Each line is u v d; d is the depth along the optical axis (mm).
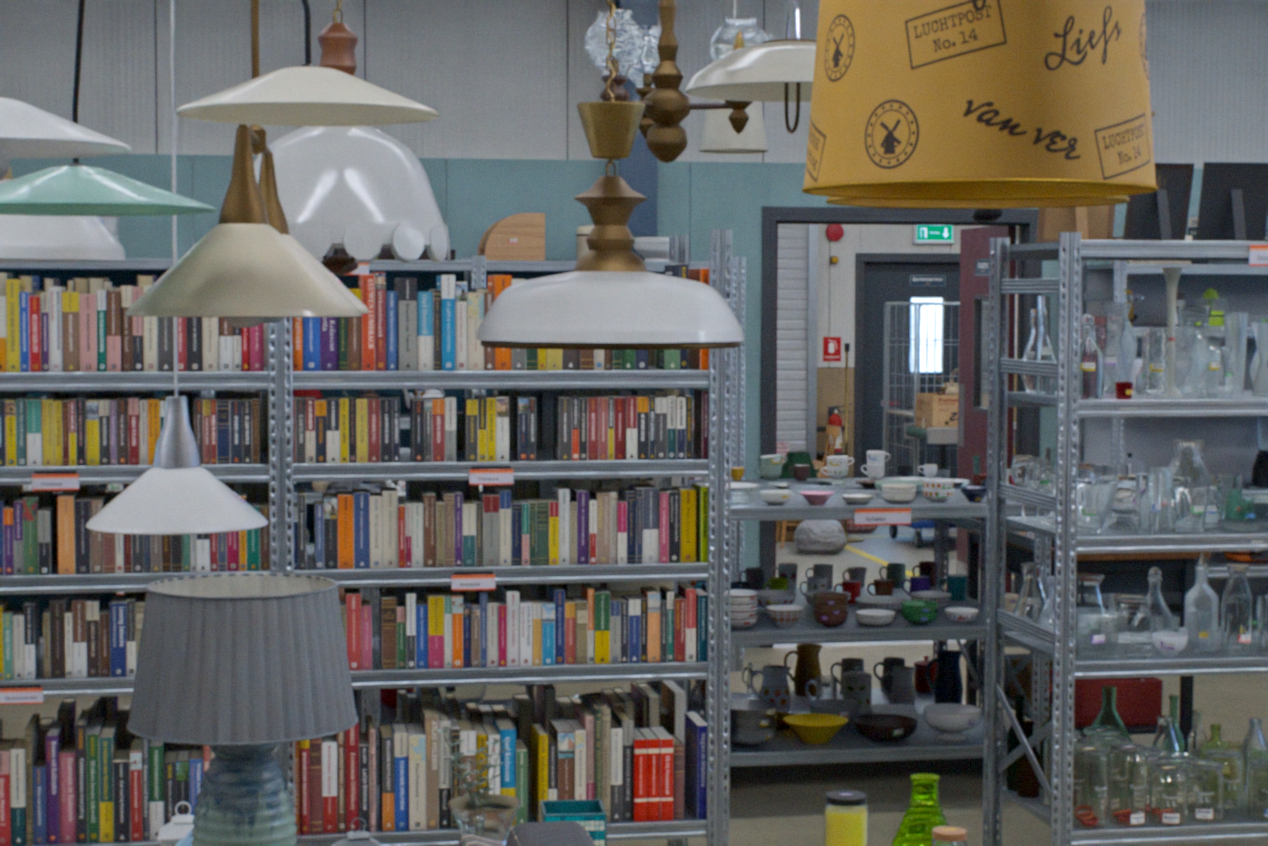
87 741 5864
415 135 10729
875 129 2530
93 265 9779
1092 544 6304
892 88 2517
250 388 5860
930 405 14893
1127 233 6797
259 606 3750
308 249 3835
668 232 10905
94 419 5820
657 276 3900
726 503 6099
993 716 6875
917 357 15381
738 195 10955
